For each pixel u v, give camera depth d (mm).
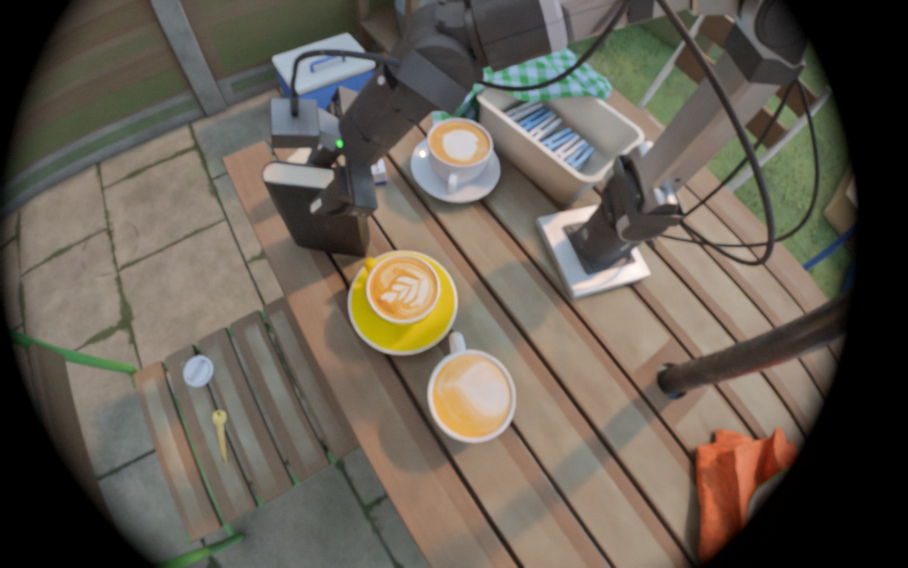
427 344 480
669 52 2212
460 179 589
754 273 584
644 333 523
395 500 406
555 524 400
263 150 652
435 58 260
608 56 2118
